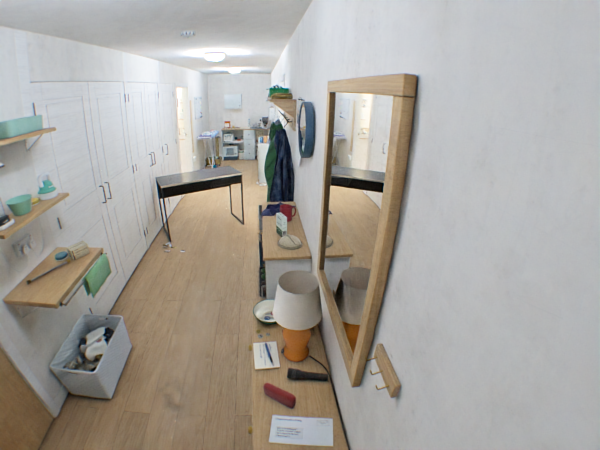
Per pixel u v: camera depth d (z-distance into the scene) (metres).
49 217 1.625
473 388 0.308
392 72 0.538
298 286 1.185
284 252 1.604
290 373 1.077
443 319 0.394
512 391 0.244
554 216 0.214
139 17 1.448
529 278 0.242
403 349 0.517
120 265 2.695
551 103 0.206
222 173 3.905
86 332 1.904
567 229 0.199
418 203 0.475
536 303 0.230
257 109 7.936
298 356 1.169
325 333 1.252
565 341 0.191
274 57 3.925
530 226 0.243
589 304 0.173
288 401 0.946
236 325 2.402
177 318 2.421
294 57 2.178
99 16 1.288
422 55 0.421
